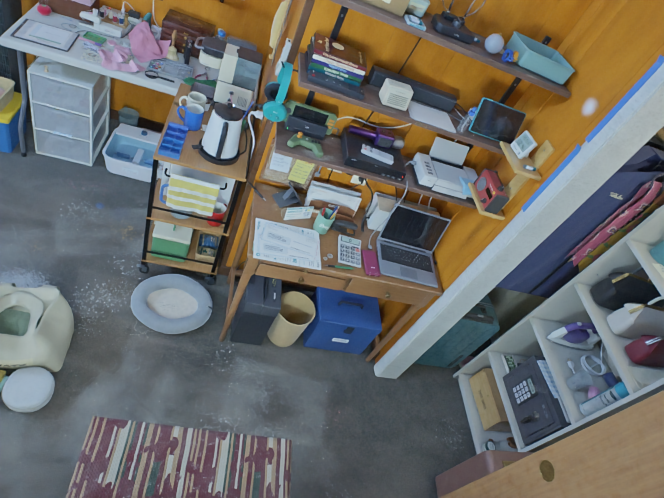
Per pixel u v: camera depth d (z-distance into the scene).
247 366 2.195
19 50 2.158
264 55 2.751
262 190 1.974
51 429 1.708
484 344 2.922
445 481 2.053
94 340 1.996
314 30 1.539
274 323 2.242
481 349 2.881
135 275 2.291
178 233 2.203
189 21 2.424
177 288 2.273
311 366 2.330
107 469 1.690
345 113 1.791
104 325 2.058
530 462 1.372
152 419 1.872
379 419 2.275
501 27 1.566
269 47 2.598
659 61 1.208
